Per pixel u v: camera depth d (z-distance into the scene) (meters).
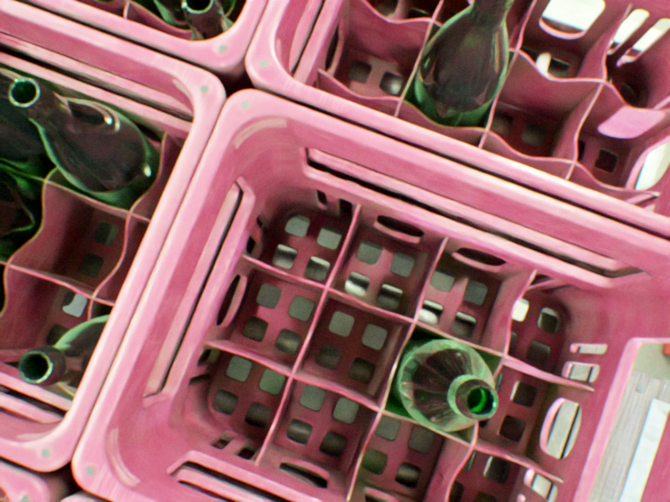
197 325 0.621
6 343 0.725
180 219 0.461
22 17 0.482
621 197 0.718
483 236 0.630
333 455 0.791
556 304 0.793
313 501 0.600
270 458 0.694
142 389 0.496
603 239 0.474
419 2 0.843
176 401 0.631
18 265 0.687
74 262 0.804
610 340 0.656
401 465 0.787
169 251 0.458
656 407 0.792
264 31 0.478
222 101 0.474
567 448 0.788
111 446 0.454
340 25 0.750
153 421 0.559
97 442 0.442
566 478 0.633
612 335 0.656
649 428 0.789
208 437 0.681
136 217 0.686
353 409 1.089
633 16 1.534
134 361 0.451
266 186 0.648
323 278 0.815
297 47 0.655
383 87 0.847
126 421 0.485
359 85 0.830
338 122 0.469
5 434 0.455
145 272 0.457
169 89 0.520
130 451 0.491
